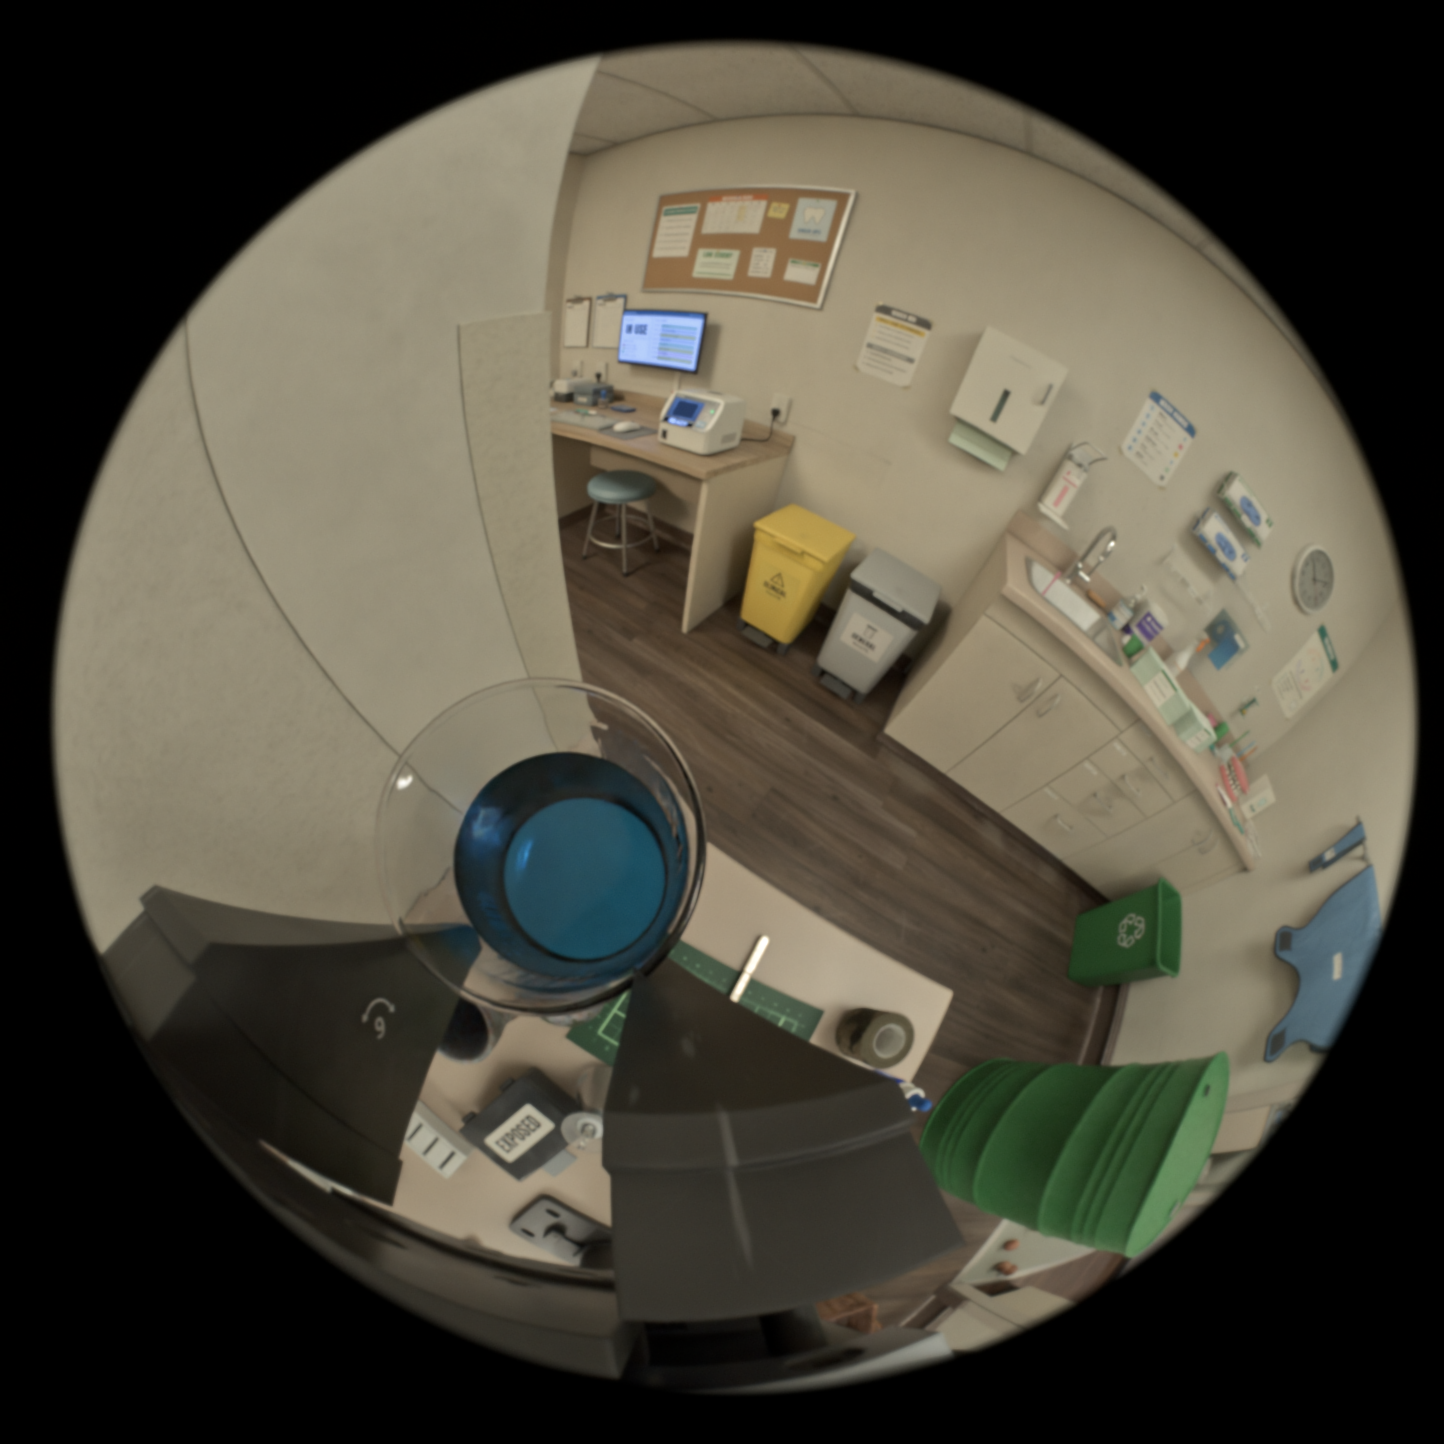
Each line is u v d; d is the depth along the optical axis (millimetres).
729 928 307
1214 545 502
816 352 1013
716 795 1293
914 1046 258
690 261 844
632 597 1757
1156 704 716
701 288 943
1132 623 883
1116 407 542
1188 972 574
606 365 1417
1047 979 1035
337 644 97
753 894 328
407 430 76
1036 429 732
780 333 1009
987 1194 308
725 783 1324
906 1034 228
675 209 621
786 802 1325
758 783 1347
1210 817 639
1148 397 428
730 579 1730
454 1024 93
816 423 1239
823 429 1244
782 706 1556
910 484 1219
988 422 815
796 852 1229
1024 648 895
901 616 1221
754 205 549
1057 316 449
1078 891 1288
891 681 1768
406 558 109
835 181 369
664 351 1186
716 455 1151
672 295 1015
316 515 64
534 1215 98
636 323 1113
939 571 1389
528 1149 133
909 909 1169
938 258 510
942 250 476
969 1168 428
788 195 475
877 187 342
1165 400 385
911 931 1123
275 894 88
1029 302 471
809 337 976
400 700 141
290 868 98
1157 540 713
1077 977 982
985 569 1169
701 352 1204
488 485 121
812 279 768
